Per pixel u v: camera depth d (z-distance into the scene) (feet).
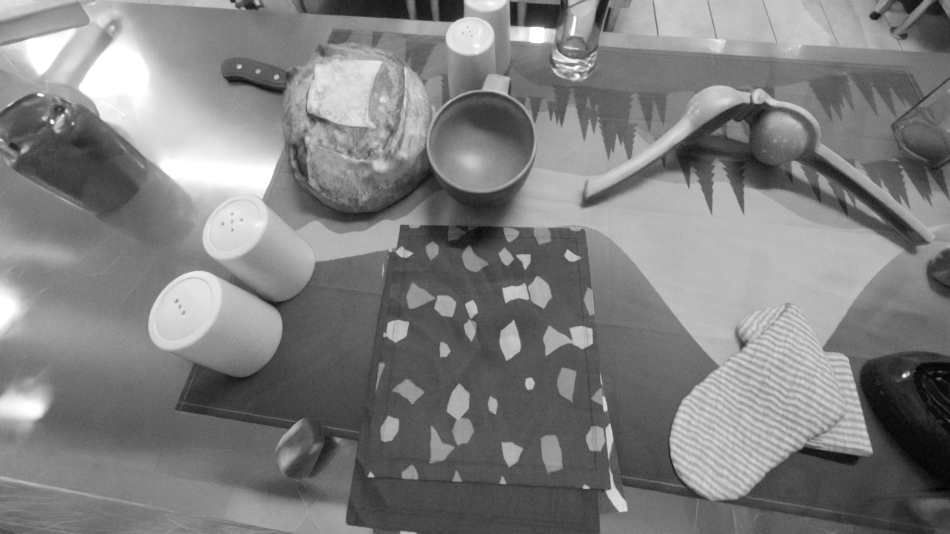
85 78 1.487
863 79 1.346
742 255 1.074
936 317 0.982
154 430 0.930
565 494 0.835
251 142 1.317
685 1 6.148
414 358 0.967
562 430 0.885
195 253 1.137
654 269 1.064
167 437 0.922
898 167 1.183
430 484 0.852
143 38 1.581
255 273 0.917
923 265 1.043
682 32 5.831
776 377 0.876
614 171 1.127
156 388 0.973
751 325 0.954
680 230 1.114
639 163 1.123
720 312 1.006
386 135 1.051
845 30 5.730
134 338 1.031
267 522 0.841
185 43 1.558
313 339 1.011
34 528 0.646
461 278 1.056
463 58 1.121
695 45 1.453
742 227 1.111
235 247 0.857
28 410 0.960
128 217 1.201
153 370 0.993
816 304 1.007
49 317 1.065
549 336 0.979
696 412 0.890
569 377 0.935
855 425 0.839
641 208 1.150
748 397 0.893
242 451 0.904
